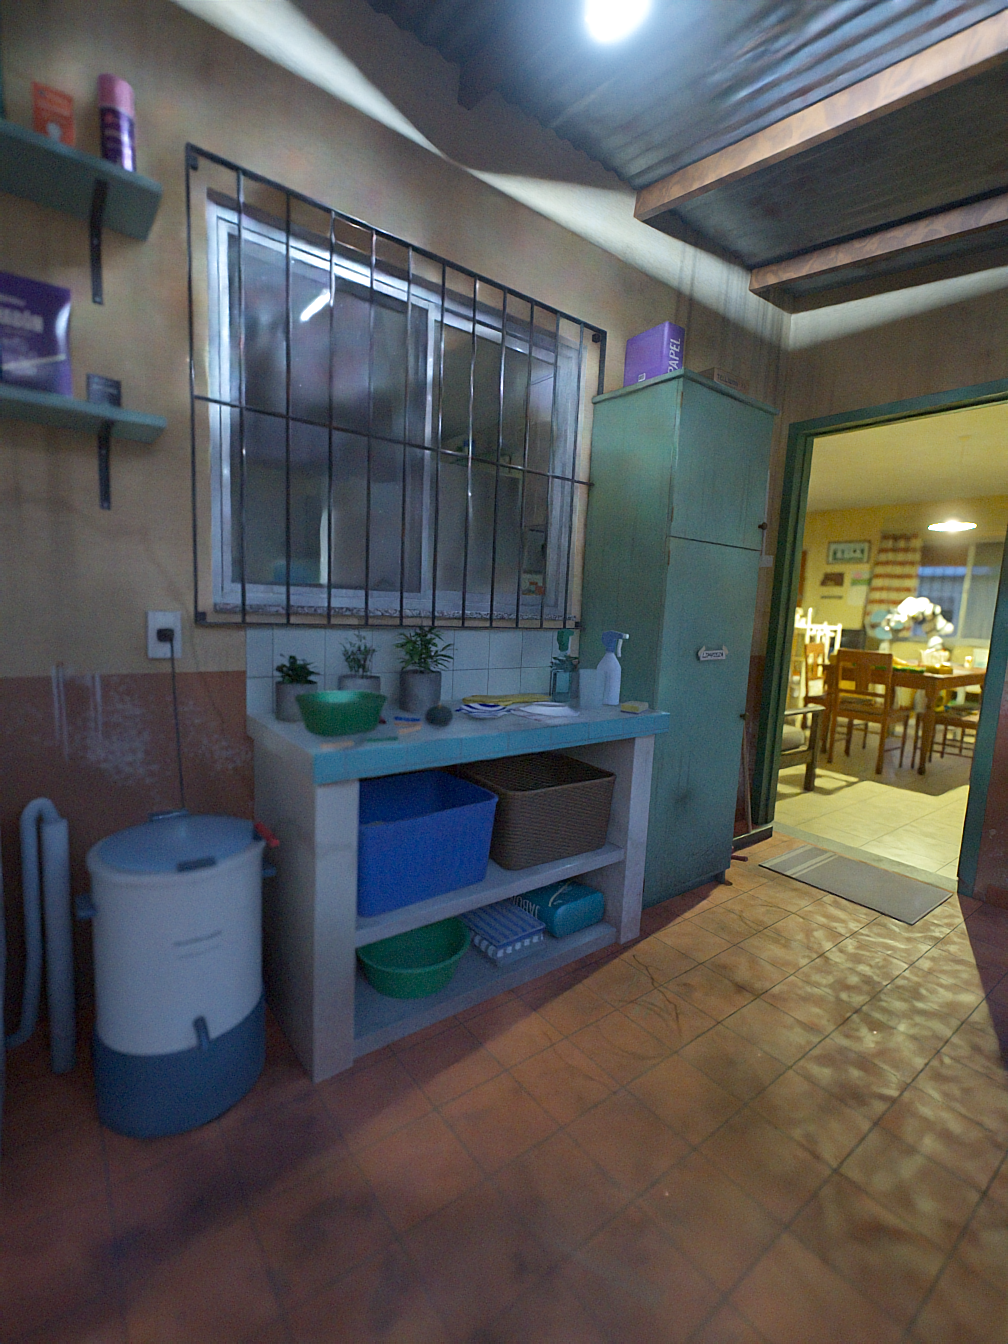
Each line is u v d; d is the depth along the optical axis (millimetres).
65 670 1425
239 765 1692
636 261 2367
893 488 6788
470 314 2005
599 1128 1339
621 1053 1566
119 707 1500
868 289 2782
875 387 2773
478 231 1936
